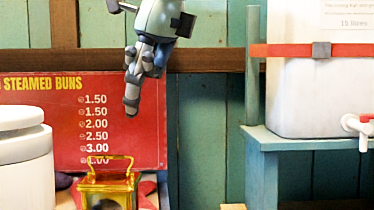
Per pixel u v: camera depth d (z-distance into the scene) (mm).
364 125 806
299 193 1241
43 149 454
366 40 861
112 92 961
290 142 862
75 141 969
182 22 525
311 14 844
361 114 818
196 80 1169
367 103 879
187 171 1203
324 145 868
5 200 422
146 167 991
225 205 1071
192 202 1217
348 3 847
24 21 1109
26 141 431
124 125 973
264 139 885
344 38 856
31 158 438
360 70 868
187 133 1188
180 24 524
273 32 931
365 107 880
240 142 1205
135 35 1138
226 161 1215
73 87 952
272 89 947
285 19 857
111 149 978
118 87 960
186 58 1113
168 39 528
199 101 1178
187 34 526
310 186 1241
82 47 1131
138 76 511
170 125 1180
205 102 1180
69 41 1083
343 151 1235
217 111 1186
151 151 987
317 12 844
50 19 1072
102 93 959
